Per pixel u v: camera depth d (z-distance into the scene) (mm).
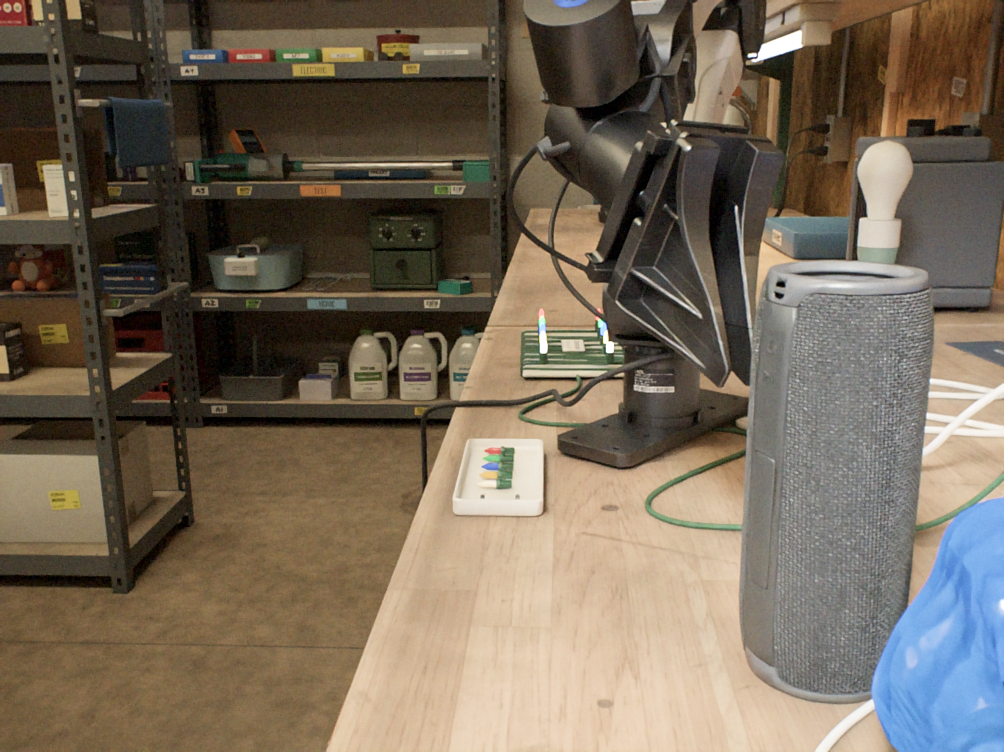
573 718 432
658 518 643
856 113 2343
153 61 3685
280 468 3396
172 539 2827
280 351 4264
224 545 2782
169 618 2377
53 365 2678
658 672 467
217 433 3789
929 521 611
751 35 816
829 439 407
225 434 3775
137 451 2741
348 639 2268
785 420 417
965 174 1256
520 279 1629
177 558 2704
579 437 767
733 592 545
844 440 406
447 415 3784
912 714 380
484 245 4088
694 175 489
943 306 1302
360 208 4087
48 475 2527
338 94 3974
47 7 2158
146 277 3764
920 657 404
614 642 494
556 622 514
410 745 415
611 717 432
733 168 517
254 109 4011
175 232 3671
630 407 800
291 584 2542
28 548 2542
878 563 421
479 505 650
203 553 2732
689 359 513
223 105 4017
